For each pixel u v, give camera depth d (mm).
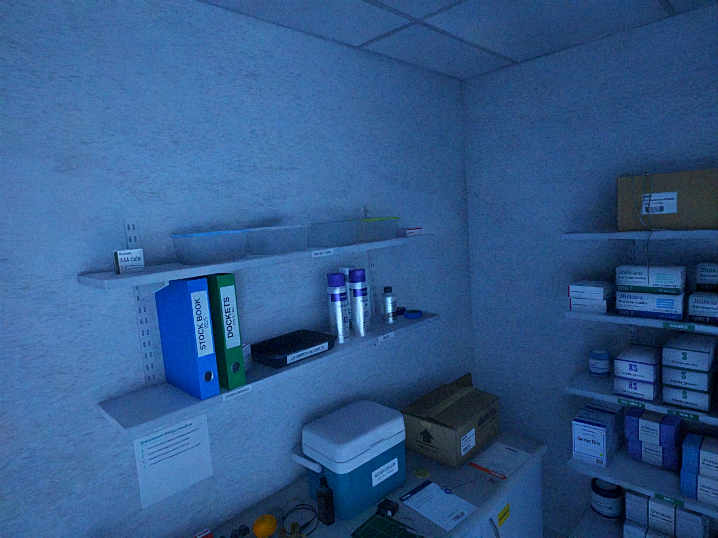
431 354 2173
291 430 1573
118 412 1047
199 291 1067
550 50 1929
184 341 1103
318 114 1614
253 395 1456
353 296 1532
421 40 1708
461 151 2307
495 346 2360
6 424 998
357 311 1534
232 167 1376
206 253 1324
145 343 1195
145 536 1224
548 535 2288
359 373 1813
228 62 1355
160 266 1153
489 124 2214
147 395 1141
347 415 1530
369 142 1811
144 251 1197
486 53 1908
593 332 1999
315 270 1628
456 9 1463
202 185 1308
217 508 1377
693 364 1434
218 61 1332
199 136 1297
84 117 1087
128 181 1163
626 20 1660
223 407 1380
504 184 2201
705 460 1463
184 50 1257
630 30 1746
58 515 1075
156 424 998
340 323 1475
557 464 2204
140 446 1206
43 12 1022
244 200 1409
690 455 1494
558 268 2070
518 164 2137
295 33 1530
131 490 1193
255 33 1418
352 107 1736
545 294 2130
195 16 1277
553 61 1962
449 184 2237
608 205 1885
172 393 1142
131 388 1185
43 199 1033
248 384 1167
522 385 2280
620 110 1807
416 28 1592
